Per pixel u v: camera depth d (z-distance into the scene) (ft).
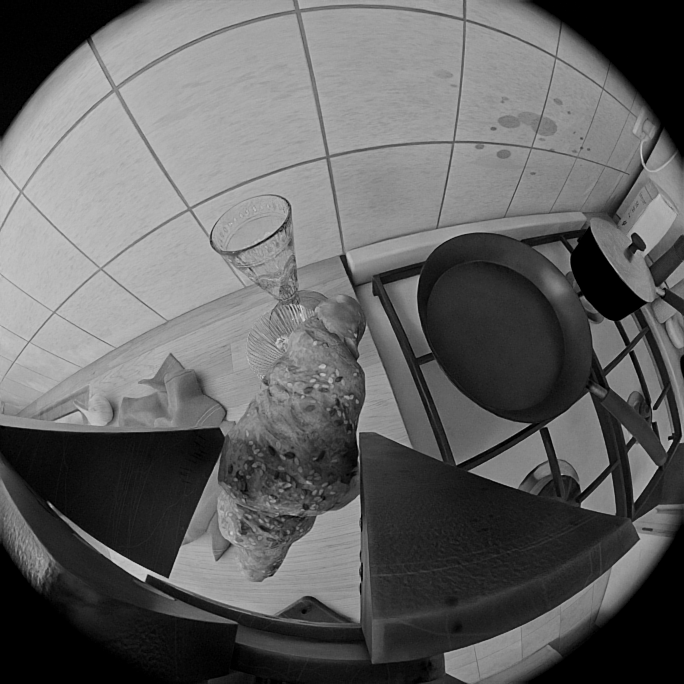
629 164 0.536
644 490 0.374
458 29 0.225
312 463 0.256
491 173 0.780
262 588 0.561
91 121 0.223
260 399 0.312
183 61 0.229
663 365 0.549
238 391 0.890
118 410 0.929
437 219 1.009
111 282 0.727
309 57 0.327
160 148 0.419
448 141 0.633
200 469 0.266
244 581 0.575
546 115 0.457
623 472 0.478
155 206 0.572
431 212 0.962
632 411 0.404
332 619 0.464
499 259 0.931
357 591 0.536
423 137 0.615
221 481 0.264
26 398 1.011
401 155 0.678
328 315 0.374
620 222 0.851
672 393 0.459
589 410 0.736
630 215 0.686
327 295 1.006
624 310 0.622
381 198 0.845
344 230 0.956
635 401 0.644
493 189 0.869
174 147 0.438
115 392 0.976
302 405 0.289
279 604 0.526
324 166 0.668
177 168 0.500
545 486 0.614
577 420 0.738
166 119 0.354
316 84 0.407
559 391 0.655
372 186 0.785
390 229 1.013
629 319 0.837
